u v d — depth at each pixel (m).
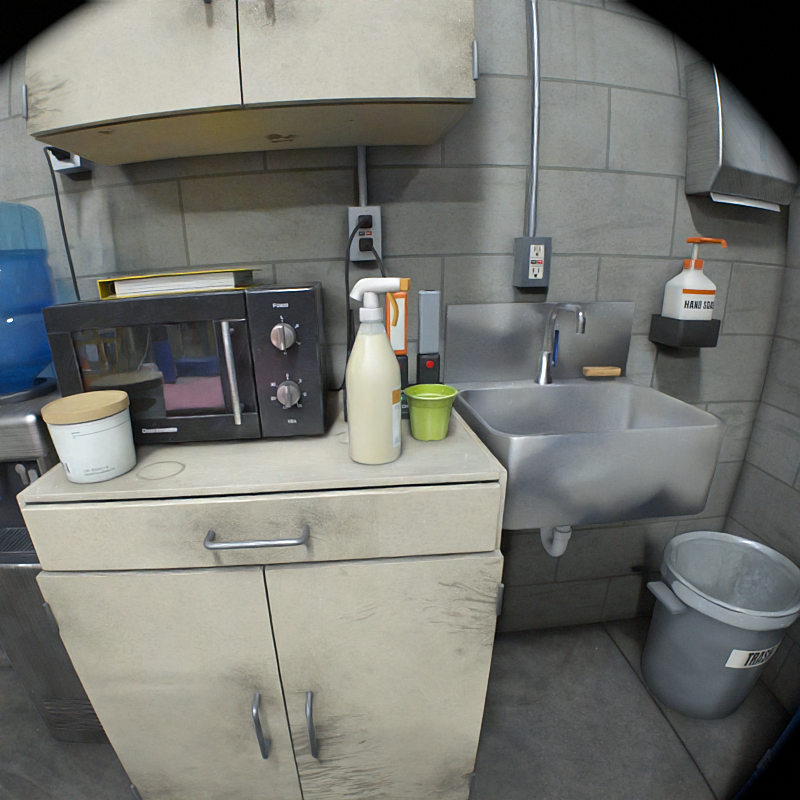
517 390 1.122
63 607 0.703
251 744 0.845
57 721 1.101
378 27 0.628
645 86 0.931
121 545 0.669
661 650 1.190
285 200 1.013
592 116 0.961
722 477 1.343
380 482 0.668
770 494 1.222
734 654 1.012
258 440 0.835
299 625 0.732
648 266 1.096
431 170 1.001
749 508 1.306
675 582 1.104
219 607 0.712
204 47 0.627
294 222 1.031
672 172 1.009
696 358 1.193
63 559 0.675
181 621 0.720
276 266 1.066
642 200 1.035
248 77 0.649
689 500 0.871
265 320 0.732
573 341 1.151
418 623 0.741
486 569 0.706
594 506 0.864
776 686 1.146
